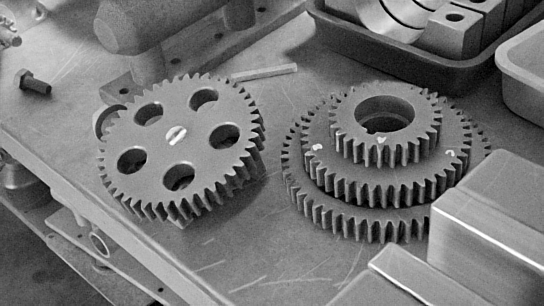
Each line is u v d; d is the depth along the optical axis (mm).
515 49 532
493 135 527
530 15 566
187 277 465
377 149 455
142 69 581
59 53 663
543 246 223
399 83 502
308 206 476
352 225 464
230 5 626
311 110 515
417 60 553
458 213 235
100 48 663
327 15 596
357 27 578
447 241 243
